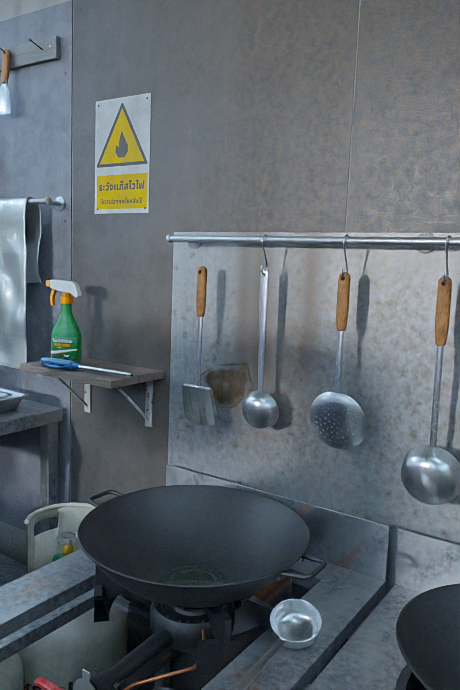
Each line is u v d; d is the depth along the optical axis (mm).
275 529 1301
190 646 1148
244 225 1435
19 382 1956
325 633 1085
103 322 1725
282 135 1360
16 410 1773
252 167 1410
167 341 1598
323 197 1317
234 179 1440
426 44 1171
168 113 1533
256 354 1442
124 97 1608
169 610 1203
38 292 1866
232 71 1418
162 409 1628
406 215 1220
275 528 1303
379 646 1054
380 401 1280
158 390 1631
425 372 1222
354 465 1325
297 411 1393
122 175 1635
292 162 1352
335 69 1278
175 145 1529
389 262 1244
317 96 1305
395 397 1261
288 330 1388
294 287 1370
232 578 1232
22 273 1757
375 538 1280
